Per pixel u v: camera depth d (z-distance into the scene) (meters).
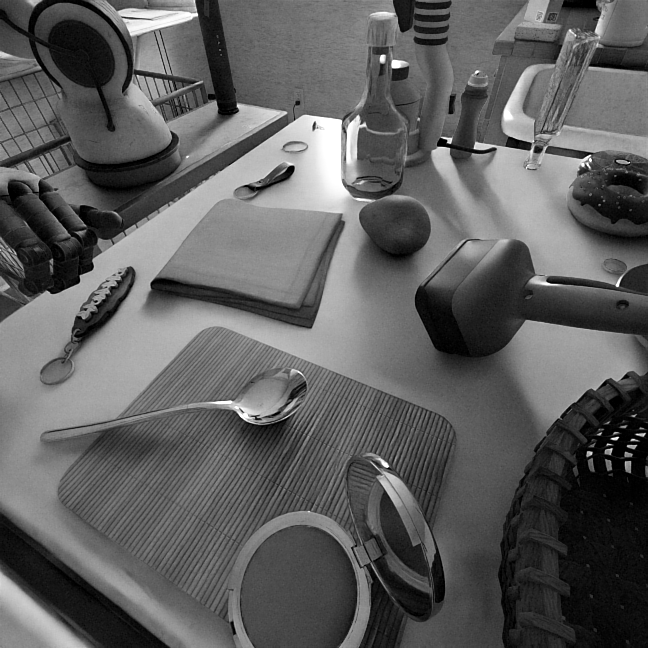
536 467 0.166
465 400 0.275
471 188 0.487
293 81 2.314
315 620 0.183
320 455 0.247
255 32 2.219
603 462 0.234
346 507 0.224
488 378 0.288
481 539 0.214
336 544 0.205
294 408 0.256
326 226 0.422
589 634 0.182
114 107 0.547
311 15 2.024
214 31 0.731
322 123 0.652
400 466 0.240
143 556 0.210
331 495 0.229
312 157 0.560
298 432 0.258
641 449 0.230
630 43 0.953
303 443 0.252
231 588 0.192
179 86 2.280
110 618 0.266
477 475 0.238
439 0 0.413
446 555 0.209
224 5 2.196
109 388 0.290
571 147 0.707
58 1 0.468
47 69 0.504
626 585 0.195
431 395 0.279
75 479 0.240
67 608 0.228
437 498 0.227
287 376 0.276
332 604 0.187
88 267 0.319
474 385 0.284
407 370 0.295
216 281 0.362
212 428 0.261
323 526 0.211
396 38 0.359
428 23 0.428
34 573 0.252
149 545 0.213
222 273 0.370
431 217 0.442
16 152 1.647
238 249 0.400
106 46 0.501
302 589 0.192
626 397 0.178
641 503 0.222
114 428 0.258
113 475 0.241
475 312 0.250
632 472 0.232
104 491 0.234
